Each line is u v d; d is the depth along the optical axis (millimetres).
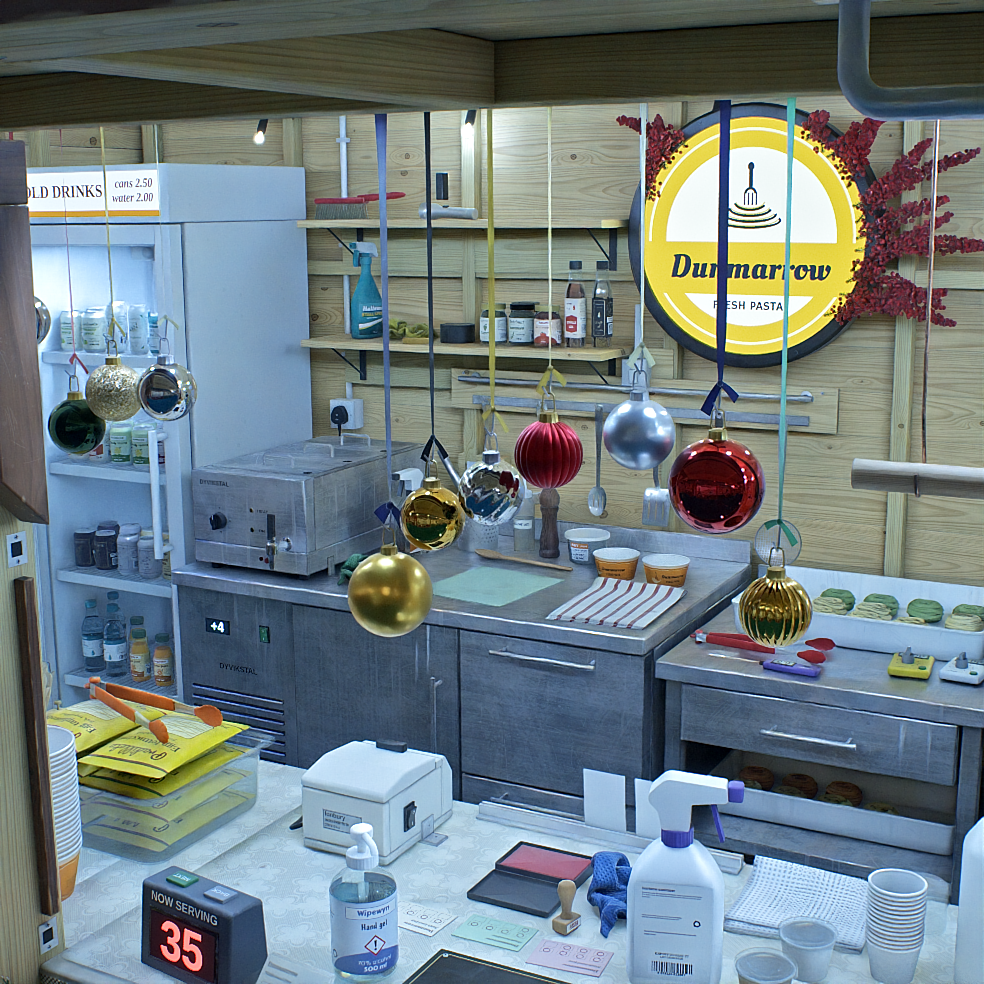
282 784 2045
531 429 1215
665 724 3119
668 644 3200
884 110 449
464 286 3967
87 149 4264
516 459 1221
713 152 3486
